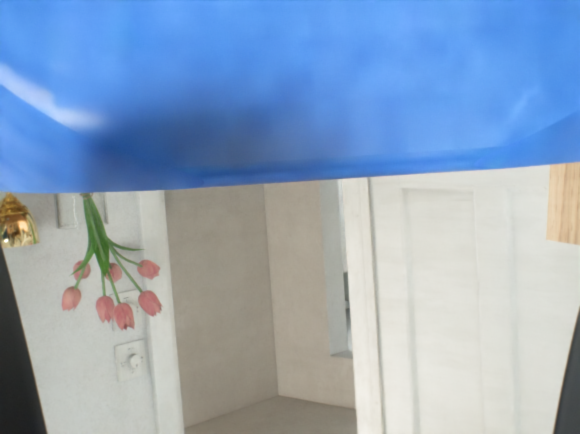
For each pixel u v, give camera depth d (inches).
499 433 105.27
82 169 3.49
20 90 3.33
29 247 81.21
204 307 196.13
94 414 86.17
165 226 91.47
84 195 74.37
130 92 3.30
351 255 120.85
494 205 102.69
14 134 3.52
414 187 110.60
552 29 3.17
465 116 3.22
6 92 3.35
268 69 3.26
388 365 116.35
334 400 201.13
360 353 121.58
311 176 3.31
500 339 103.93
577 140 3.31
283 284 207.52
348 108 3.25
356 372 122.37
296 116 3.27
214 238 197.99
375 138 3.25
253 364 206.47
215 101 3.28
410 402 114.38
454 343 109.41
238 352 203.20
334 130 3.26
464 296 107.68
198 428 191.57
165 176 3.36
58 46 3.31
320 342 202.04
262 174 3.30
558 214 26.45
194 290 194.13
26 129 3.45
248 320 205.29
